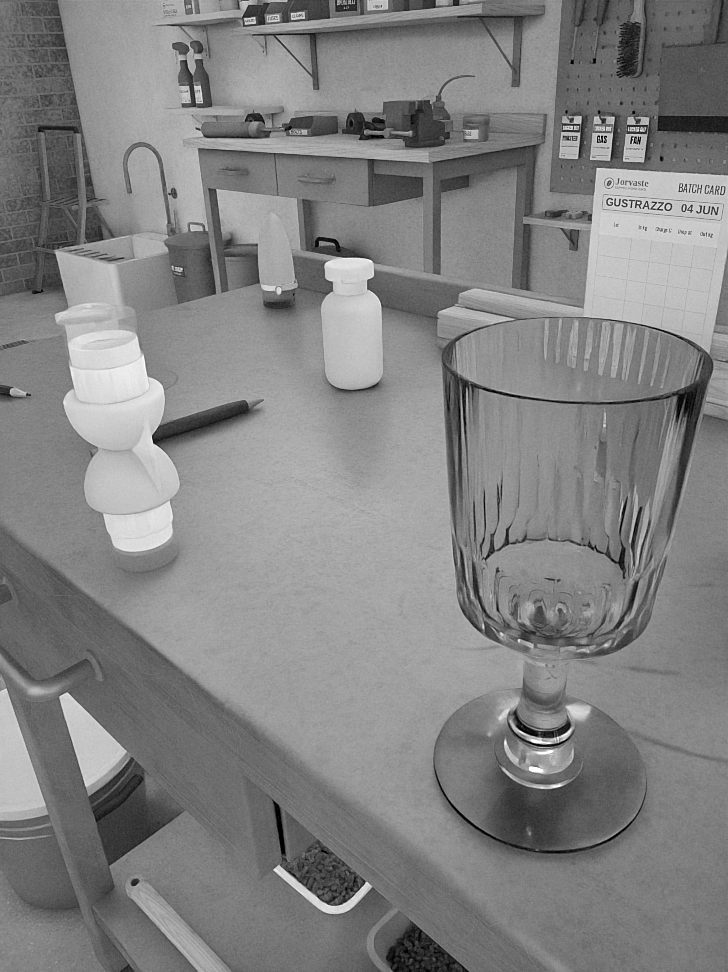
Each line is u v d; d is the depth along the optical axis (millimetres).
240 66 3569
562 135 2560
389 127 2339
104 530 461
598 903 247
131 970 1120
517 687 333
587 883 253
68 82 4579
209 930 975
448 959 915
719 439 535
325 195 2675
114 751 1163
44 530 464
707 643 353
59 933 1189
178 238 3841
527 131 2671
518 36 2589
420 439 554
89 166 4813
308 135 2924
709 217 544
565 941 237
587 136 2533
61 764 907
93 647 522
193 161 4068
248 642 366
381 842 277
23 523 472
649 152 2414
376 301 618
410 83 2960
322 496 487
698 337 580
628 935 238
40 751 881
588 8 2387
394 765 299
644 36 2289
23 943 1177
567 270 2782
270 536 448
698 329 578
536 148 2696
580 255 2726
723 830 268
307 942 957
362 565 418
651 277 588
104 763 1143
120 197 4692
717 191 534
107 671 520
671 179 553
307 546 437
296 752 307
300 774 304
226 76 3659
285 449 549
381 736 312
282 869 1006
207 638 370
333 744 309
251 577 413
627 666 342
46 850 1134
